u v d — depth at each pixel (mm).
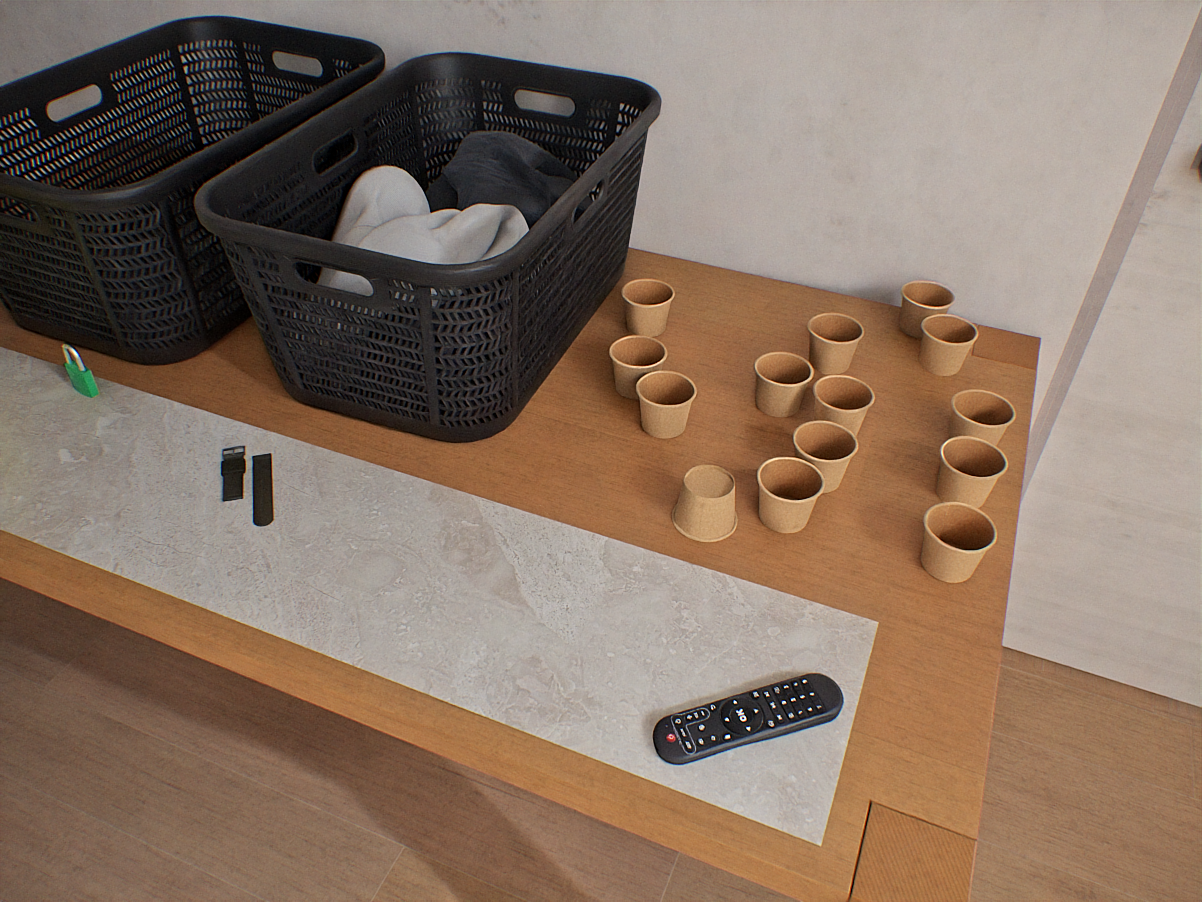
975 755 852
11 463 1120
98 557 1010
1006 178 1283
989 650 941
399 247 1108
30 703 1764
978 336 1366
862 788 826
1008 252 1341
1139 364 1446
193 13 1639
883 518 1080
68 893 1502
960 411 1184
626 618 961
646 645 936
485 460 1142
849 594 993
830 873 768
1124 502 1597
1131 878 1553
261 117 1616
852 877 767
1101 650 1804
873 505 1096
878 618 969
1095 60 1161
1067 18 1146
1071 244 1302
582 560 1020
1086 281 1324
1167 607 1689
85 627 1899
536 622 955
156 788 1640
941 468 1087
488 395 1109
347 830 1589
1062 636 1820
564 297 1214
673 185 1481
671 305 1414
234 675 1819
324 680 900
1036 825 1619
